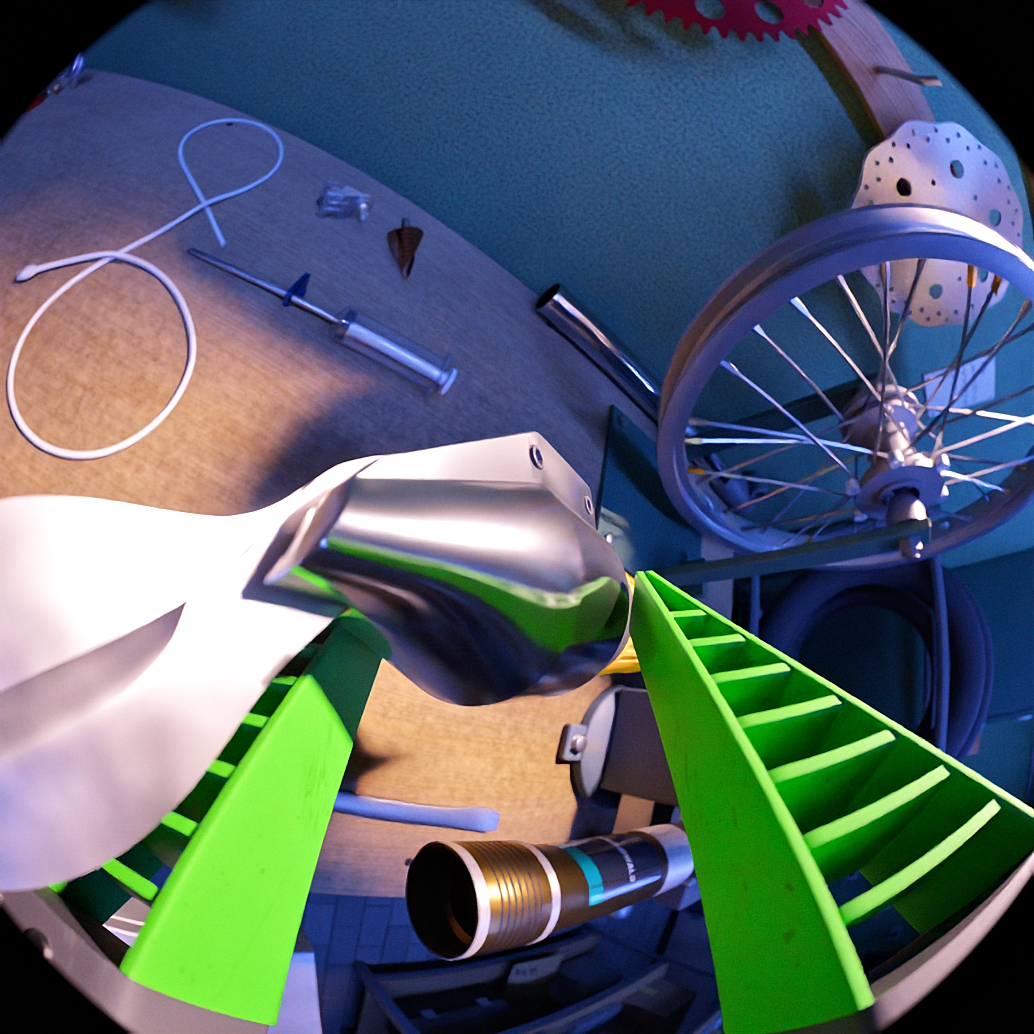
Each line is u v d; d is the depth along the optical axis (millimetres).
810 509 782
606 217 390
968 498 530
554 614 64
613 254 434
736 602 1409
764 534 552
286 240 303
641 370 541
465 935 143
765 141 239
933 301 243
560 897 148
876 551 317
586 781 382
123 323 205
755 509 848
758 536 550
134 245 203
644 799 356
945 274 208
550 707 392
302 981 150
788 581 1141
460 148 339
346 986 732
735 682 53
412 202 414
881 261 164
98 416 192
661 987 852
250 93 247
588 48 206
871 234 164
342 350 327
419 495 51
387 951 878
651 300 480
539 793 362
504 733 354
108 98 133
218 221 259
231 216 267
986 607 625
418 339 380
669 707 65
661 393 398
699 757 50
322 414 308
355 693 74
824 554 352
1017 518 479
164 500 221
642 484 556
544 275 488
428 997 765
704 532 538
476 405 409
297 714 51
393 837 267
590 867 176
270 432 279
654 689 74
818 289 369
